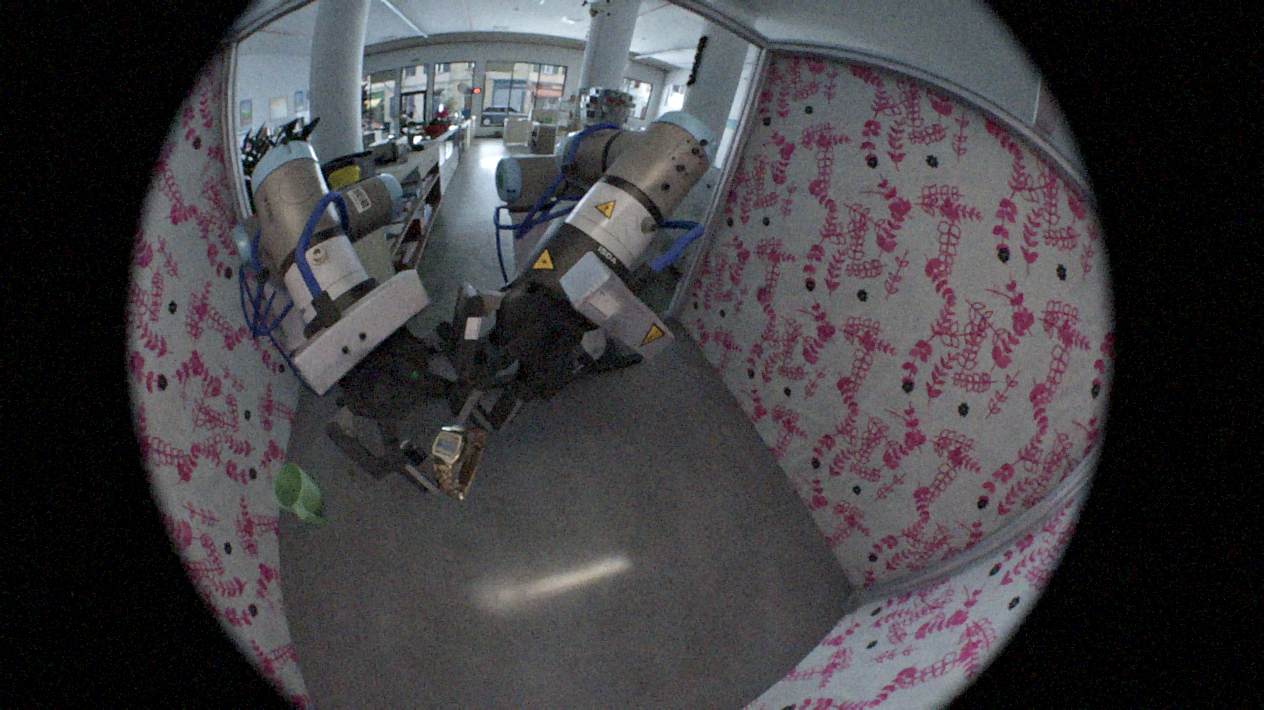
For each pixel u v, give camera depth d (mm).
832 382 454
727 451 589
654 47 6515
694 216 2511
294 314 254
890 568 273
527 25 5165
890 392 343
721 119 3959
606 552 399
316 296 96
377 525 316
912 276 292
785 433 565
